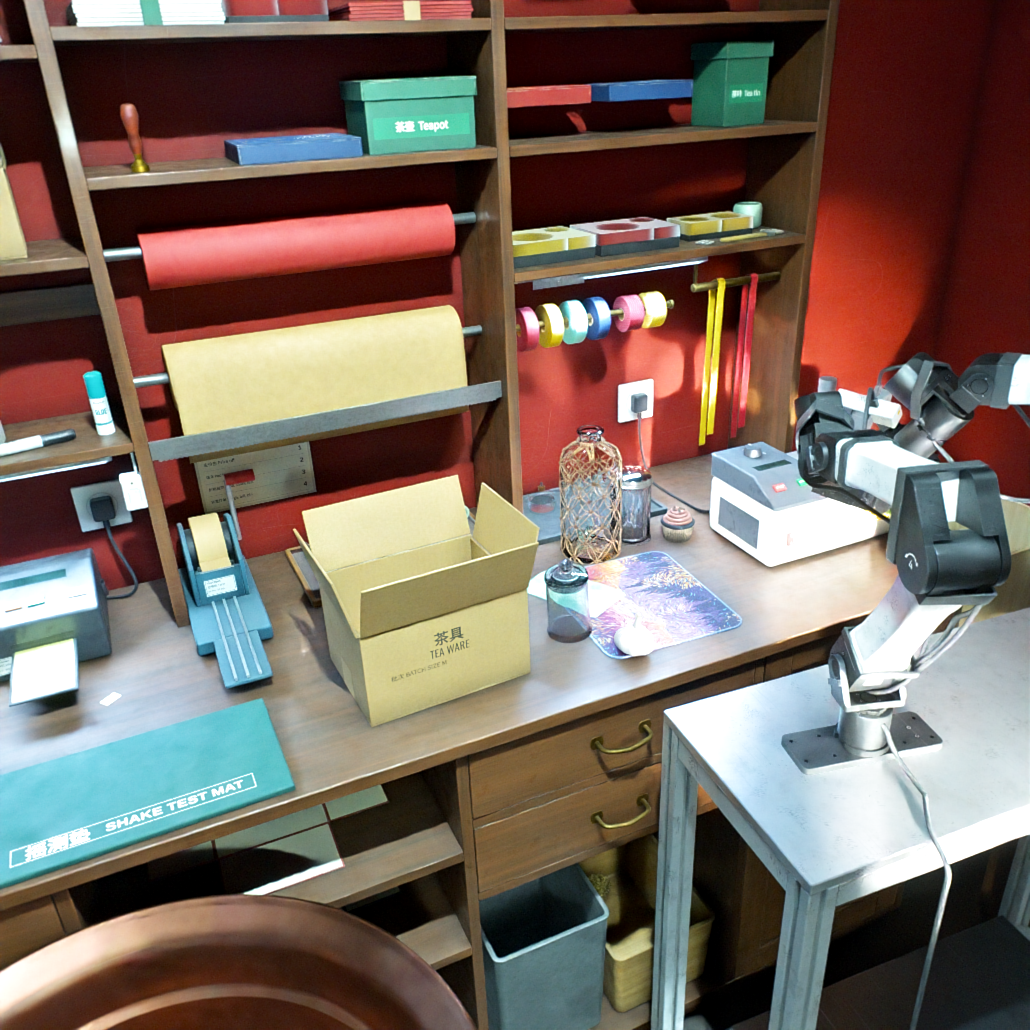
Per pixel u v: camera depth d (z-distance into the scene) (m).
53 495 1.581
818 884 1.015
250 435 1.506
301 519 1.792
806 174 1.743
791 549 1.652
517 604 1.341
